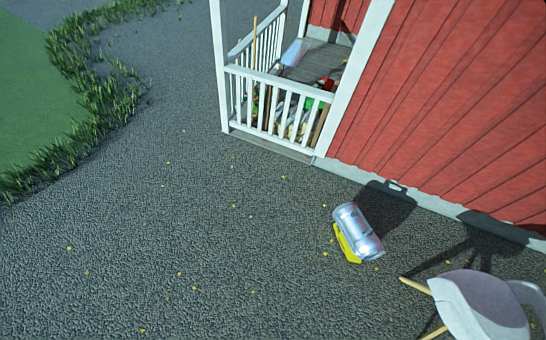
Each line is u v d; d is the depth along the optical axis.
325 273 2.029
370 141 2.125
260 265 2.061
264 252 2.127
